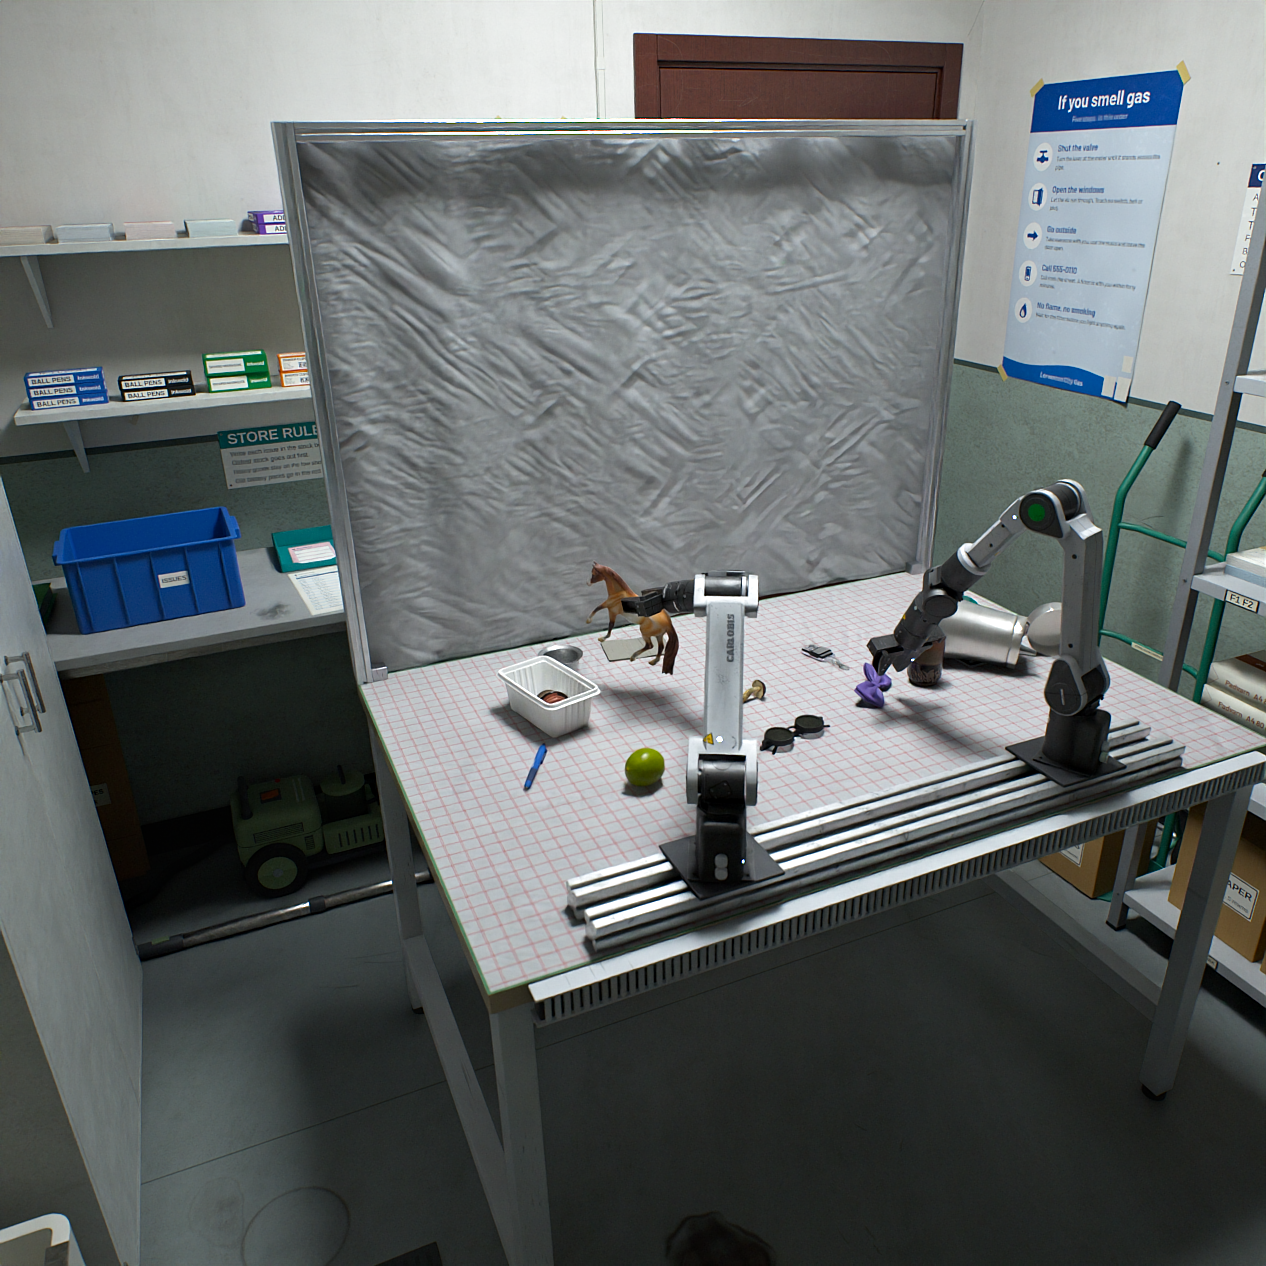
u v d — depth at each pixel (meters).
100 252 2.339
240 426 2.598
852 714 1.862
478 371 1.917
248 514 2.687
